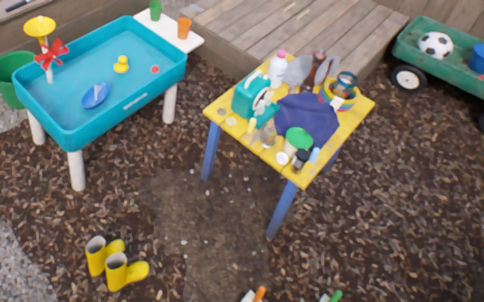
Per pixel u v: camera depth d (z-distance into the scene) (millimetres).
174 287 1641
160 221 1854
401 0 2820
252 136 1613
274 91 1811
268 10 2767
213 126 1760
